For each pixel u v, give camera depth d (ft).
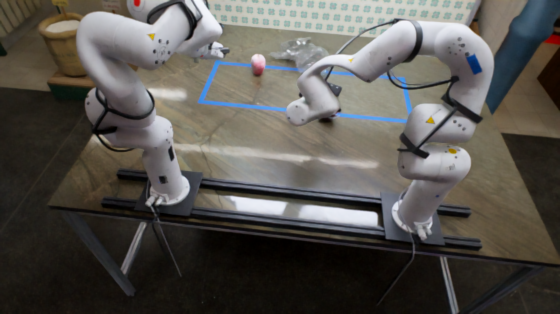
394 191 3.952
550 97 10.063
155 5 2.292
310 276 6.208
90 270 6.133
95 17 2.156
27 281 5.963
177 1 2.230
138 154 4.186
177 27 2.272
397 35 2.587
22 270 6.088
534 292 6.163
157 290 5.941
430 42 2.825
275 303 5.868
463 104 2.573
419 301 5.980
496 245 3.534
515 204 3.892
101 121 2.623
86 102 2.613
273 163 4.169
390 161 4.262
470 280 6.268
